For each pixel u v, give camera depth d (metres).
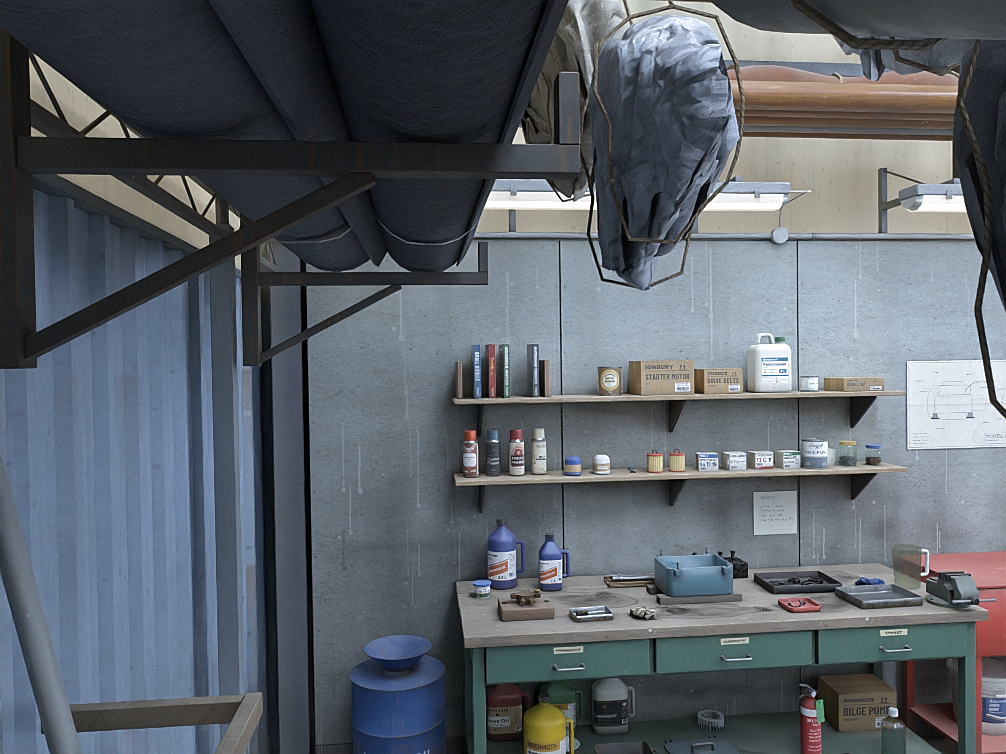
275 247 3.412
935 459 3.745
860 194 3.937
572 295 3.542
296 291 3.425
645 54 1.277
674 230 1.483
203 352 2.715
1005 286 0.932
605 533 3.579
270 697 3.656
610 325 3.564
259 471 3.523
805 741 3.126
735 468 3.456
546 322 3.532
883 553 3.726
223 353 2.480
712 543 3.634
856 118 3.295
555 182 2.402
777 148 3.888
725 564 3.197
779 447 3.660
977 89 0.923
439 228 1.803
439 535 3.498
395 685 3.082
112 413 1.841
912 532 3.739
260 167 1.041
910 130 3.499
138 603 2.013
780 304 3.648
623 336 3.571
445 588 3.505
